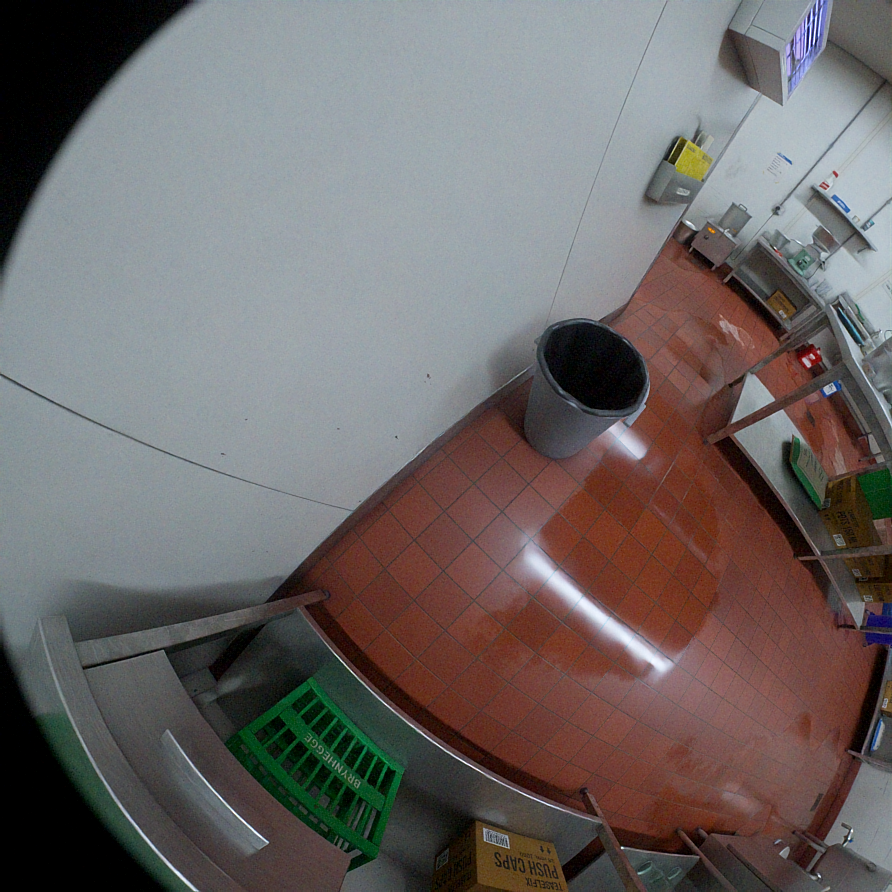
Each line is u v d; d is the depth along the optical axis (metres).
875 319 1.486
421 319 0.416
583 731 0.699
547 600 0.859
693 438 1.295
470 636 0.754
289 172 0.101
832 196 1.046
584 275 0.750
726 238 1.996
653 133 0.332
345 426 0.447
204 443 0.191
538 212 0.391
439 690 0.658
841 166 0.806
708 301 2.001
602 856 0.335
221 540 0.283
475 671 0.713
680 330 1.637
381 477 0.724
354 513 0.715
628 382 0.757
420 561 0.799
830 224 1.290
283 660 0.416
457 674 0.695
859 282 1.420
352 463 0.549
